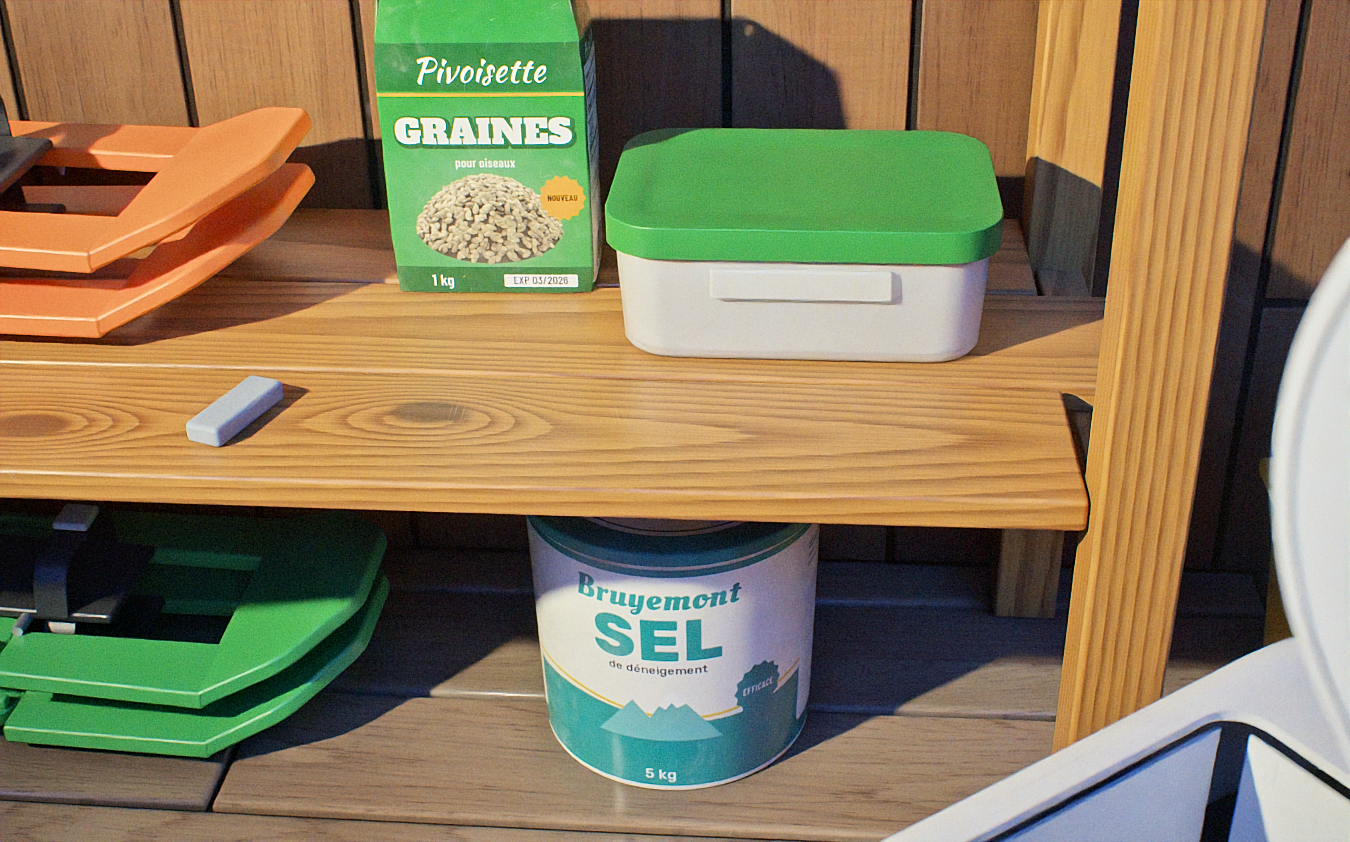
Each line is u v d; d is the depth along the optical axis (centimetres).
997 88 109.9
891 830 102.9
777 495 81.5
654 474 83.2
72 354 96.0
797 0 108.2
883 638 120.2
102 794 107.0
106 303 96.0
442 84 95.9
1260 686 55.3
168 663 108.0
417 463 84.6
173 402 90.7
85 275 106.1
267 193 101.9
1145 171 70.3
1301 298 115.3
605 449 85.5
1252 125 109.7
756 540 97.7
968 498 80.8
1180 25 67.1
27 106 116.4
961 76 109.7
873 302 93.4
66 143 107.0
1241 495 123.4
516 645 120.3
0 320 95.2
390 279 104.5
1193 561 126.5
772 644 103.2
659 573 97.6
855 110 111.5
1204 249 71.7
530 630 121.8
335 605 108.4
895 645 119.4
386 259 107.1
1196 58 67.7
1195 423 75.9
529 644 120.3
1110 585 80.5
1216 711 54.2
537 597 106.4
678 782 106.0
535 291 102.0
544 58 94.9
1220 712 54.2
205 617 123.8
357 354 95.4
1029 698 113.9
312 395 91.1
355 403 90.3
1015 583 120.4
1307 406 23.4
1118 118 110.2
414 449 85.8
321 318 99.6
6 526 121.4
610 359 94.3
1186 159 69.8
